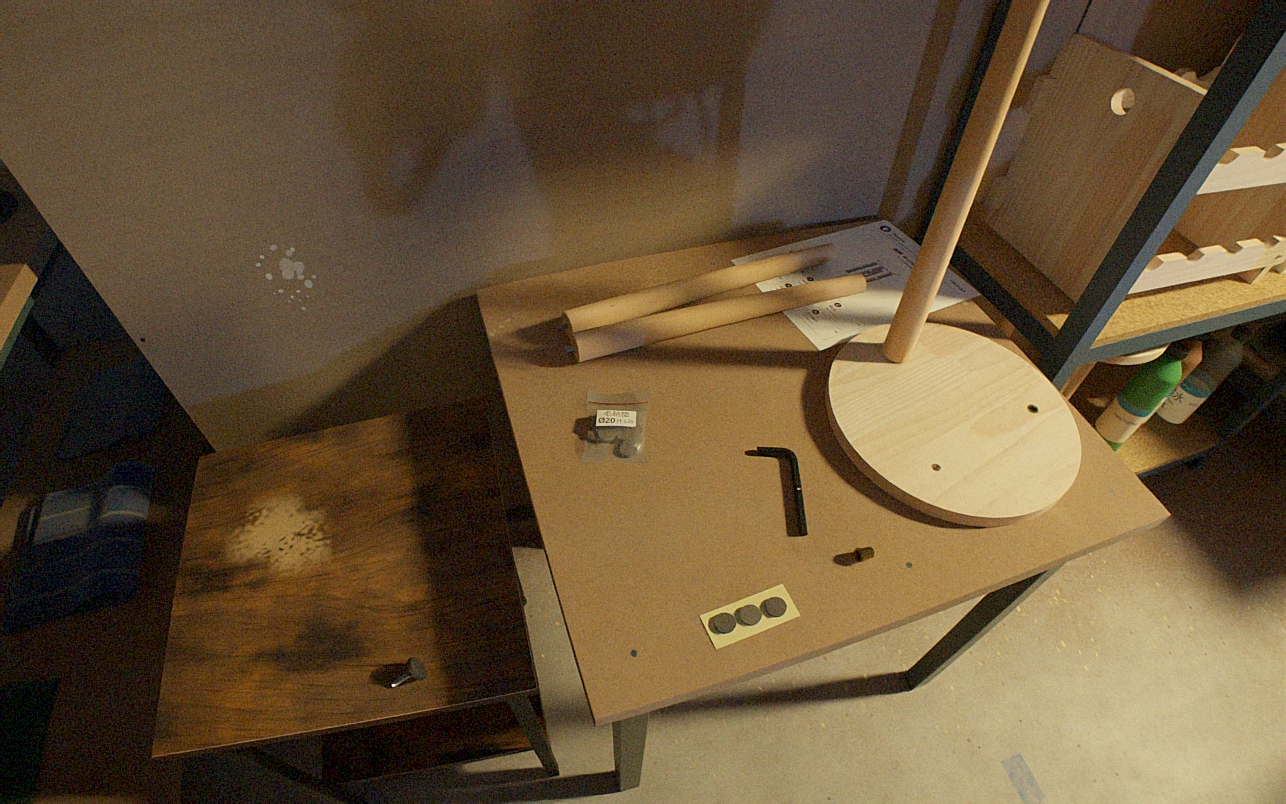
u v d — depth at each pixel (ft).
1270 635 3.612
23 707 2.933
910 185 3.063
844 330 2.595
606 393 2.425
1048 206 2.684
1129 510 1.991
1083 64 2.303
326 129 2.165
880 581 1.898
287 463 2.598
